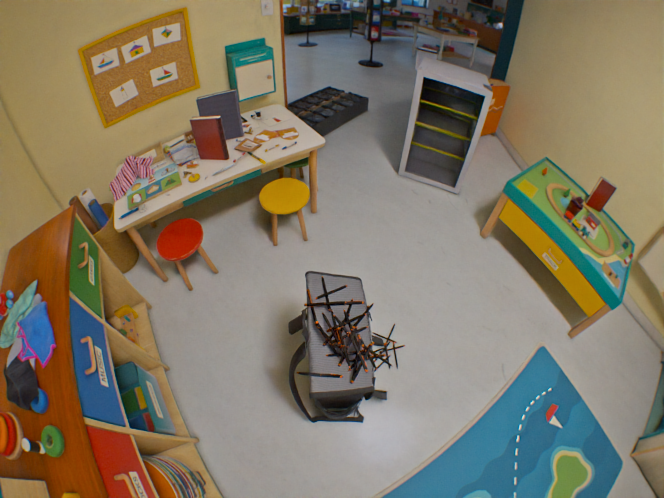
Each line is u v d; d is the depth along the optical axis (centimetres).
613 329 122.5
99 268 89.7
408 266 160.0
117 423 51.5
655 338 106.0
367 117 269.4
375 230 176.2
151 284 148.9
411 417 108.7
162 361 121.1
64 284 56.9
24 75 63.1
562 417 95.0
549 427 93.4
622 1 55.9
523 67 192.4
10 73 55.9
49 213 108.7
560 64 140.1
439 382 118.4
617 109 102.4
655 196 91.8
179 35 107.5
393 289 150.8
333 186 200.8
